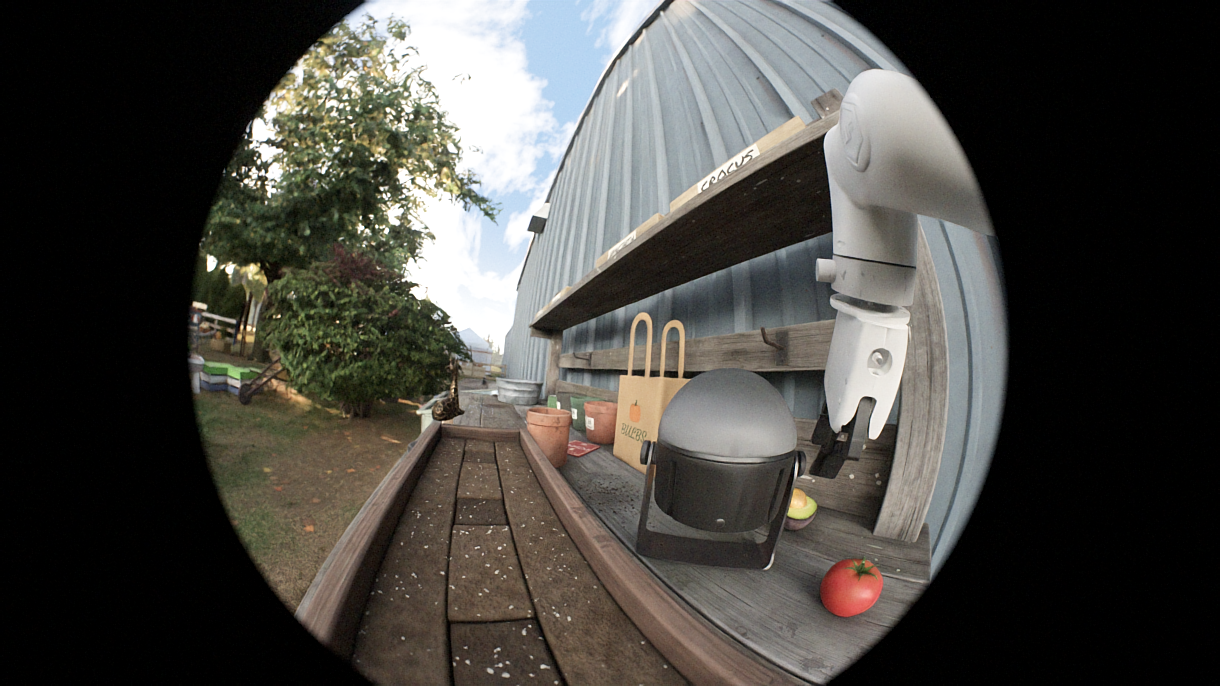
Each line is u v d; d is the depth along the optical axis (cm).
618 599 8.1
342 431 187.1
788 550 16.7
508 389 122.4
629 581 8.1
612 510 30.6
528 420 46.9
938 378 10.5
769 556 15.8
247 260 183.5
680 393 23.3
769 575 13.9
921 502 8.3
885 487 15.4
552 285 248.3
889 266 8.6
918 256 12.8
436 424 30.0
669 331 79.8
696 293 71.3
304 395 238.8
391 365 209.4
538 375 240.9
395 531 9.4
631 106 130.1
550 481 19.5
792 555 15.7
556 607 7.4
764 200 27.9
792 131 18.5
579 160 242.8
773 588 12.0
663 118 94.1
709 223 36.8
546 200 382.3
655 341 87.1
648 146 104.7
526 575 9.4
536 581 9.1
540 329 157.9
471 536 11.7
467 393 135.7
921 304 13.1
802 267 41.1
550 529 14.4
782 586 11.8
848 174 7.7
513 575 9.1
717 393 19.4
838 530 16.6
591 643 5.3
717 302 63.5
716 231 38.7
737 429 15.7
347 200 281.7
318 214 255.7
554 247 259.2
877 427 10.7
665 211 85.9
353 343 161.0
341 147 191.9
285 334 116.8
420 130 314.9
